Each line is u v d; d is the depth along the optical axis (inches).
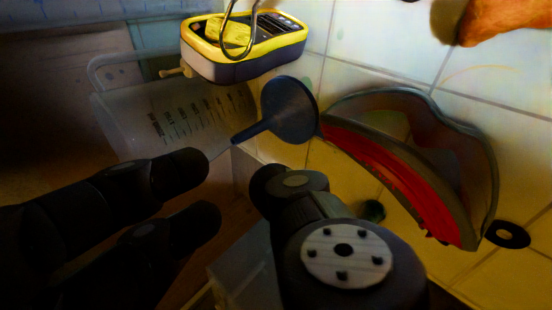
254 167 22.75
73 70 12.45
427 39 7.18
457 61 6.91
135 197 3.46
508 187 7.36
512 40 5.97
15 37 10.43
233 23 8.18
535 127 6.36
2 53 10.35
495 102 6.71
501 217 7.85
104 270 3.16
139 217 3.51
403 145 6.35
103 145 15.27
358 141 7.31
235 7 12.19
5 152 11.83
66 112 13.02
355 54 8.90
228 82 7.50
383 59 8.29
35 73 11.41
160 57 15.10
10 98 11.13
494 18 5.04
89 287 2.95
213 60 6.95
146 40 14.05
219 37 6.62
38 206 2.61
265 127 11.10
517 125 6.60
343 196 12.63
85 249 2.91
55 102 12.47
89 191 3.00
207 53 6.89
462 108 7.31
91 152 14.90
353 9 8.27
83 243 2.82
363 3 7.97
